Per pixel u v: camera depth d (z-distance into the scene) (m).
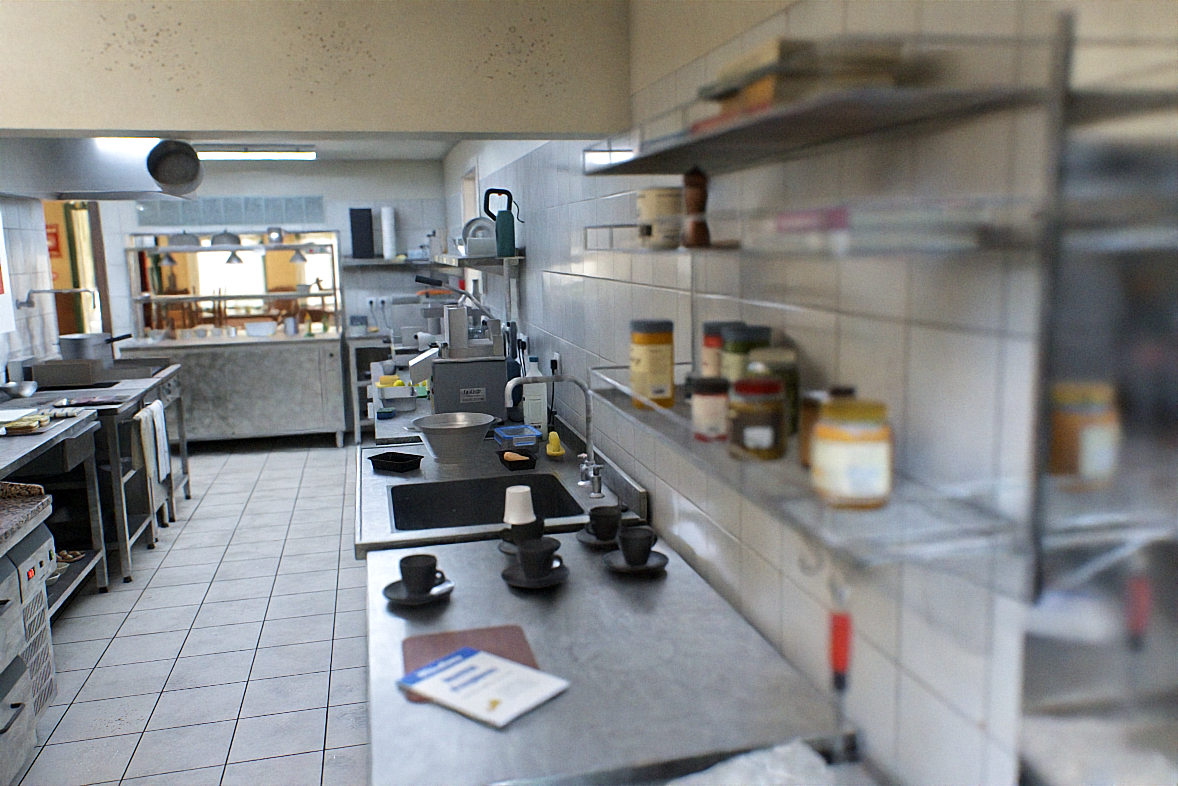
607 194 2.864
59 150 4.938
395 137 2.572
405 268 8.310
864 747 1.514
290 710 3.396
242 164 7.890
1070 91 0.994
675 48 2.188
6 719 2.763
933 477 1.279
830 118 1.186
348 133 2.459
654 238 1.912
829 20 1.483
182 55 2.307
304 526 5.610
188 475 6.261
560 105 2.526
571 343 3.503
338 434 7.723
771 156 1.678
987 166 1.133
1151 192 0.902
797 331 1.654
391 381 4.904
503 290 5.146
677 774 1.423
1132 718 0.965
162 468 5.065
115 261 7.788
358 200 8.137
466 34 2.445
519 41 2.477
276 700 3.473
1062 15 0.991
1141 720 0.954
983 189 1.143
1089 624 1.013
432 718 1.549
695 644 1.803
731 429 1.408
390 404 4.146
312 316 13.677
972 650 1.220
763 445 1.385
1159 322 0.901
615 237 2.804
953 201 0.998
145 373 5.593
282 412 7.581
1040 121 1.043
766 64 1.212
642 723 1.516
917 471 1.316
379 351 8.368
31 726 2.949
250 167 7.907
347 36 2.383
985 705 1.202
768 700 1.581
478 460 3.322
